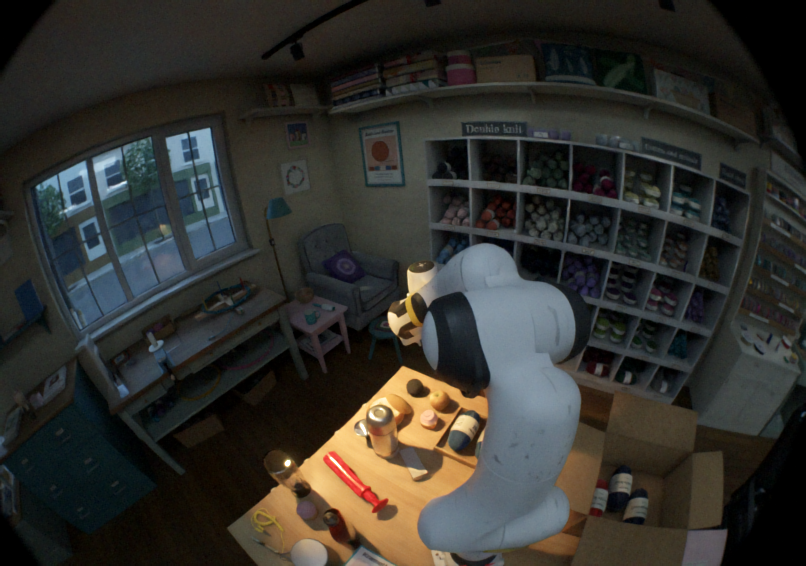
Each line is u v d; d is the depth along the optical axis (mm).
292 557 415
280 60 1511
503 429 235
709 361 1030
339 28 1164
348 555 493
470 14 991
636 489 411
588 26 756
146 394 1130
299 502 642
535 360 254
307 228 2628
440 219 2052
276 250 2405
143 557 644
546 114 1367
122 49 502
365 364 2276
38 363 779
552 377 229
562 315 267
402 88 1636
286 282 2576
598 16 601
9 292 557
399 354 2223
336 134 2485
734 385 675
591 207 1463
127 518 852
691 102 543
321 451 809
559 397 210
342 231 2775
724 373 779
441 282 430
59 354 949
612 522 313
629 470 464
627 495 403
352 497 658
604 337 1550
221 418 1804
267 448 1584
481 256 351
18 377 593
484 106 1595
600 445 509
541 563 377
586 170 1269
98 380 1228
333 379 2151
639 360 1408
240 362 1839
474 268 350
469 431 749
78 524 503
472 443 774
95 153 991
